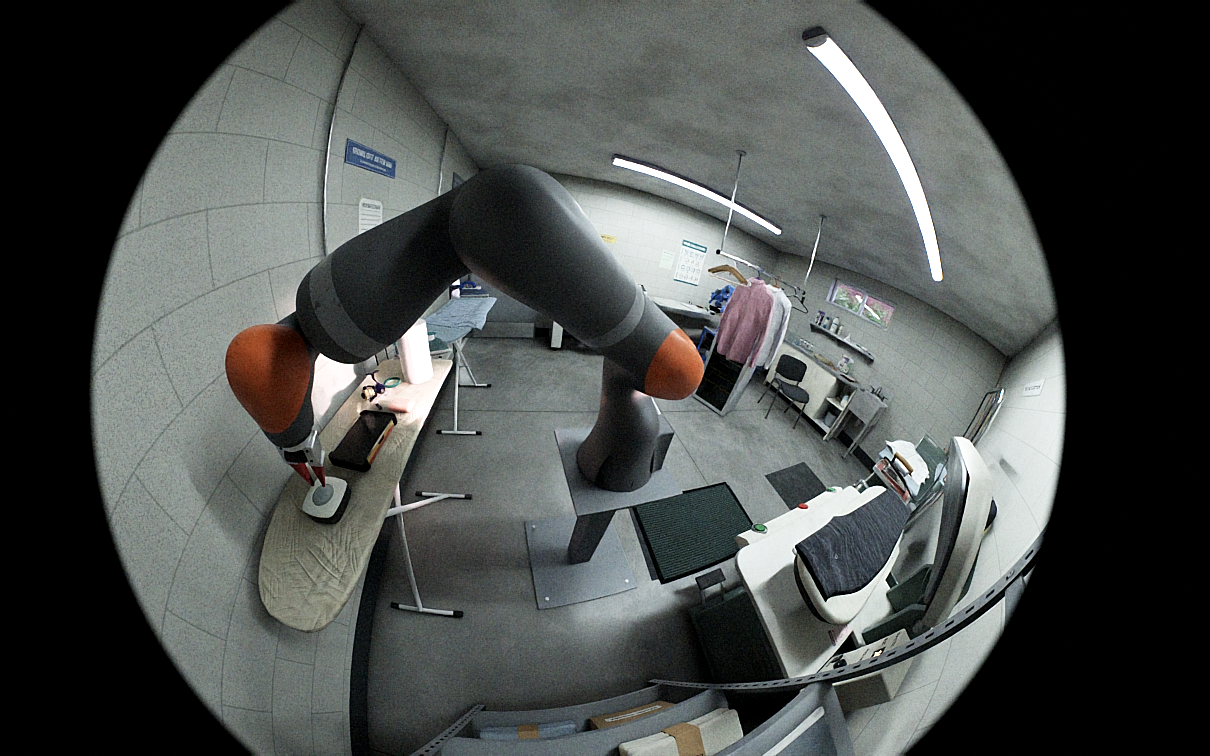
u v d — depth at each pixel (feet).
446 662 1.998
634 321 1.157
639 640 2.714
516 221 0.509
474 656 2.202
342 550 1.052
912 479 2.003
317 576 0.818
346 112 0.934
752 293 5.442
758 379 12.642
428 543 3.598
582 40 1.174
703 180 5.846
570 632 2.793
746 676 1.494
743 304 5.878
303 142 0.692
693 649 2.504
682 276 11.806
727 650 2.005
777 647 1.009
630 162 5.666
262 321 1.097
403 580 2.883
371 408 2.295
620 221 9.859
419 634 2.232
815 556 1.242
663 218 9.945
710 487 5.630
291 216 1.065
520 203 0.493
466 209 0.521
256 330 0.447
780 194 4.433
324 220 1.520
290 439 0.722
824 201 3.372
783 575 1.608
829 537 1.347
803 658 0.826
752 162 3.518
